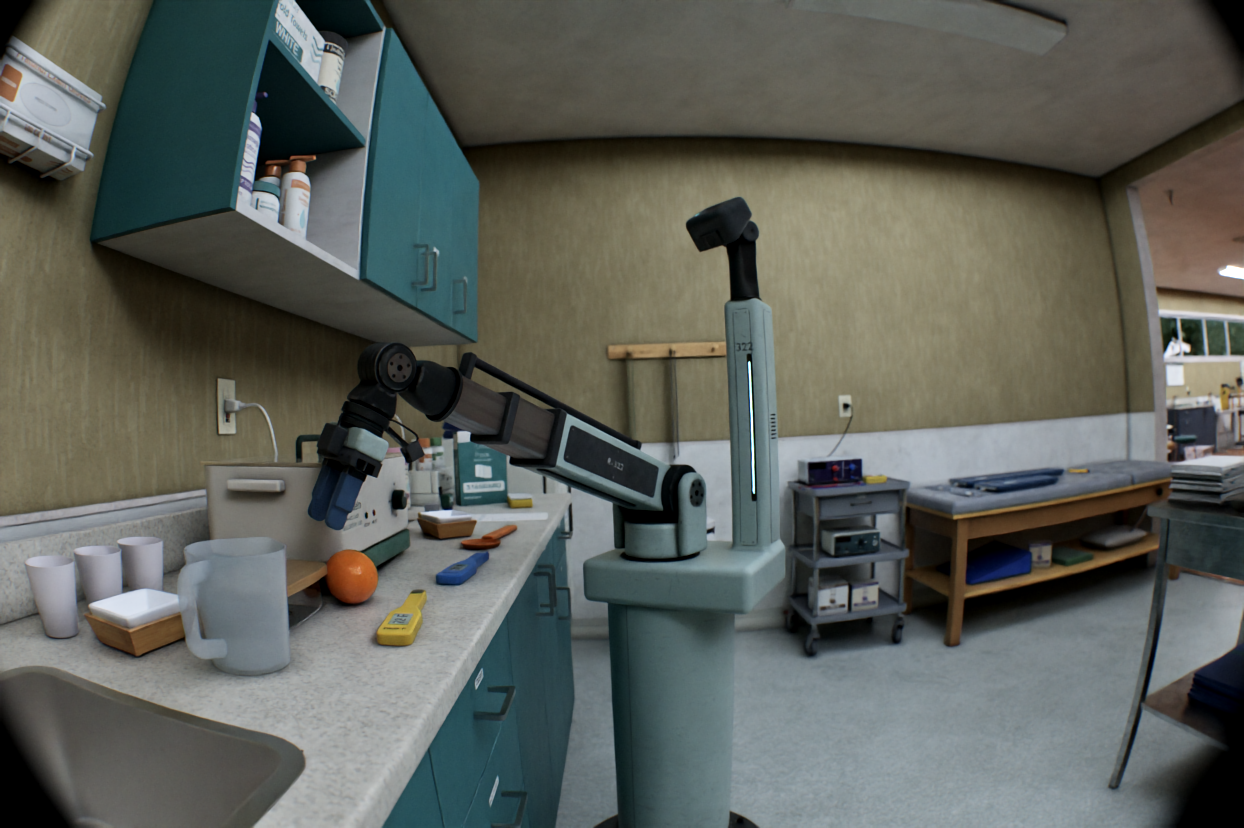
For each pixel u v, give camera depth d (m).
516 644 1.111
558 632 1.845
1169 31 1.600
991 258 3.429
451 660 0.620
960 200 3.445
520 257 3.399
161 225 0.735
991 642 2.557
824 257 3.415
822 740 1.937
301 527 0.844
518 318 3.383
